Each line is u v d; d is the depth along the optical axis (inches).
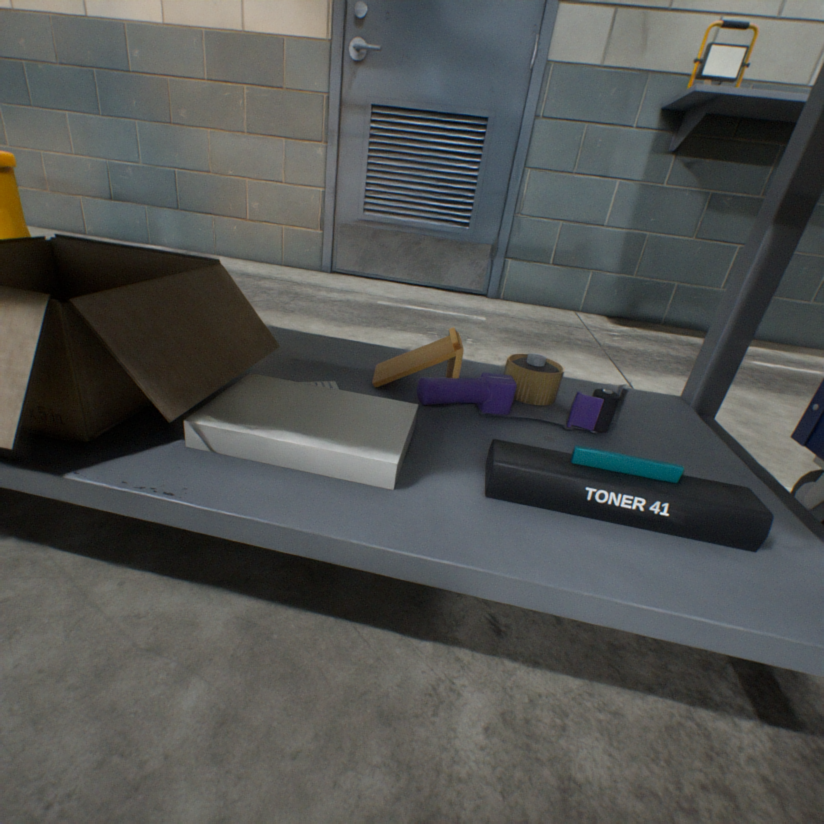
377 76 83.29
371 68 82.96
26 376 14.81
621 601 13.67
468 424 23.08
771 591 14.79
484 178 86.93
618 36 74.81
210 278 22.57
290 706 17.45
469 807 15.23
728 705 19.62
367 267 97.78
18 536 23.32
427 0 77.52
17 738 15.47
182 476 16.52
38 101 95.82
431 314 76.57
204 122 91.62
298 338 32.09
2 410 14.80
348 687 18.37
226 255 102.18
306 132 89.02
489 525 16.09
